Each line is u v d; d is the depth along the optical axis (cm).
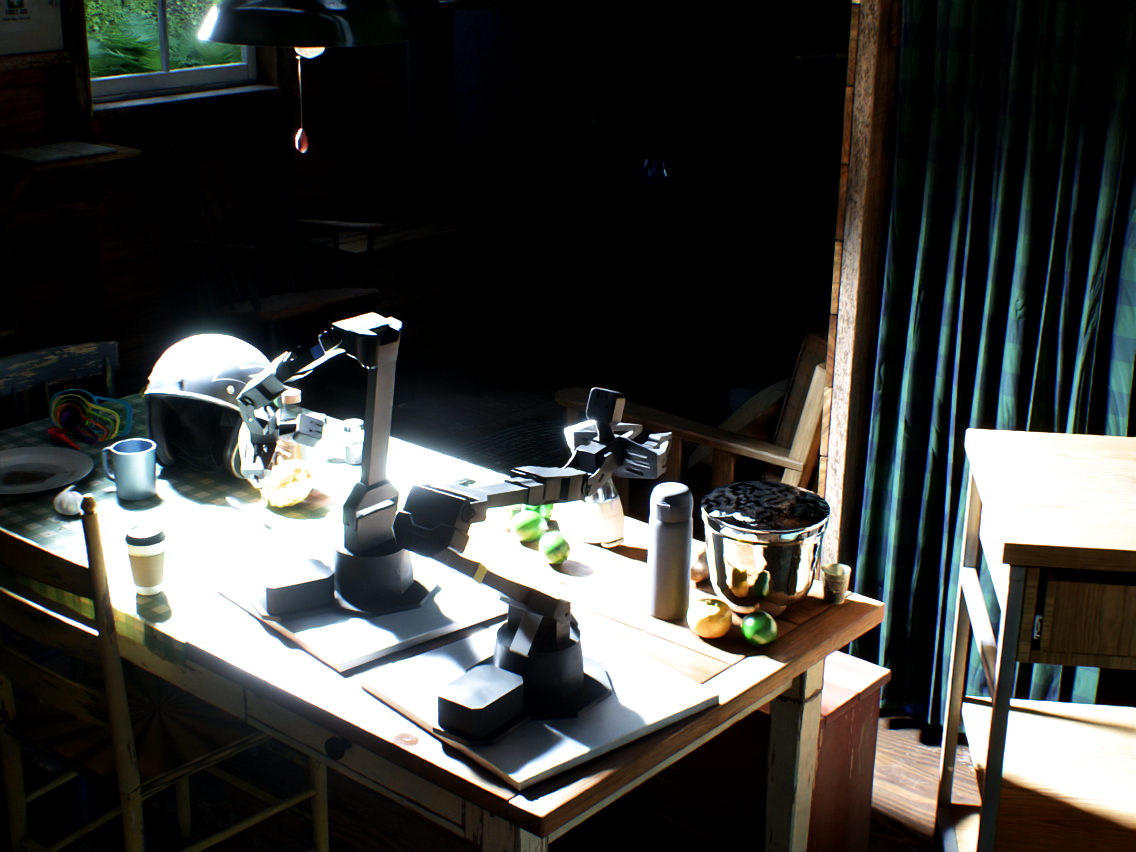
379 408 258.1
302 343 631.8
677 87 737.8
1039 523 244.7
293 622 259.2
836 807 311.8
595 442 241.8
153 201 601.2
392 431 573.1
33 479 318.0
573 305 732.2
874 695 313.5
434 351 643.1
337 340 254.4
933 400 350.1
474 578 219.2
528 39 708.1
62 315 582.9
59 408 340.7
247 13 254.8
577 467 242.2
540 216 740.2
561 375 636.4
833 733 303.8
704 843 318.0
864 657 377.8
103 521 300.1
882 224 355.4
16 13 529.6
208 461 322.8
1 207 492.6
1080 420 328.2
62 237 575.6
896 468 357.4
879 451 360.0
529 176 728.5
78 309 580.6
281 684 243.6
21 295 568.6
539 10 709.3
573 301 737.5
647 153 646.7
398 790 239.9
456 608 264.8
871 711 314.1
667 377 634.3
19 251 564.0
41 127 559.9
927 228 338.6
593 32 646.2
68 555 285.7
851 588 382.8
